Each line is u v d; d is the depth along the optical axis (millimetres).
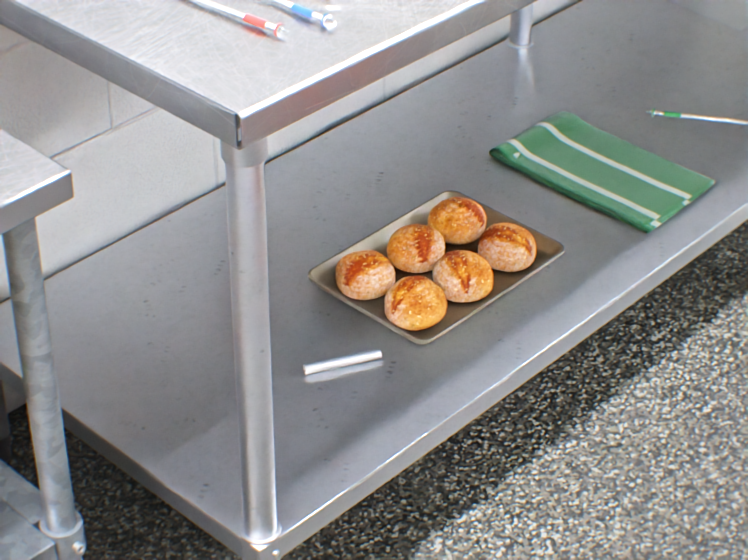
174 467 2110
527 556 2331
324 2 1771
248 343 1820
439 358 2298
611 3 3214
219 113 1596
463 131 2803
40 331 1762
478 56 3024
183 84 1621
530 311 2388
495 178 2681
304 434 2165
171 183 2645
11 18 1798
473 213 2506
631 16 3169
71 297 2408
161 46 1686
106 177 2528
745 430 2554
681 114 2840
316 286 2435
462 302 2402
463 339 2333
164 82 1640
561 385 2644
